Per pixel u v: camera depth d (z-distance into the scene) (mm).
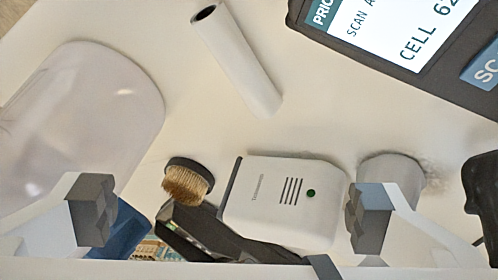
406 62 192
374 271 86
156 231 497
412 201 271
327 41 200
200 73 294
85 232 121
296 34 237
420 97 240
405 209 119
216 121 334
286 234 297
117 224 1618
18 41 345
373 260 252
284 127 309
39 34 326
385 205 121
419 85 201
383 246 124
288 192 305
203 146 373
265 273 83
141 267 83
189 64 291
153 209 550
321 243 293
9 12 1948
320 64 248
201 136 361
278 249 481
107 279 79
